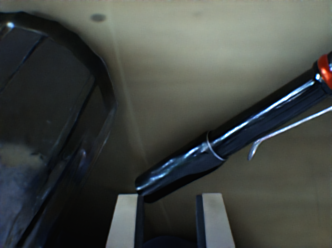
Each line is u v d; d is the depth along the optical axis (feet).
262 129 0.903
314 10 0.837
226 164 1.021
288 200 1.038
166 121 0.995
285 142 0.971
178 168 0.976
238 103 0.948
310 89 0.851
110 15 0.905
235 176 1.032
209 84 0.939
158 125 1.003
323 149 0.964
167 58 0.927
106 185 1.105
